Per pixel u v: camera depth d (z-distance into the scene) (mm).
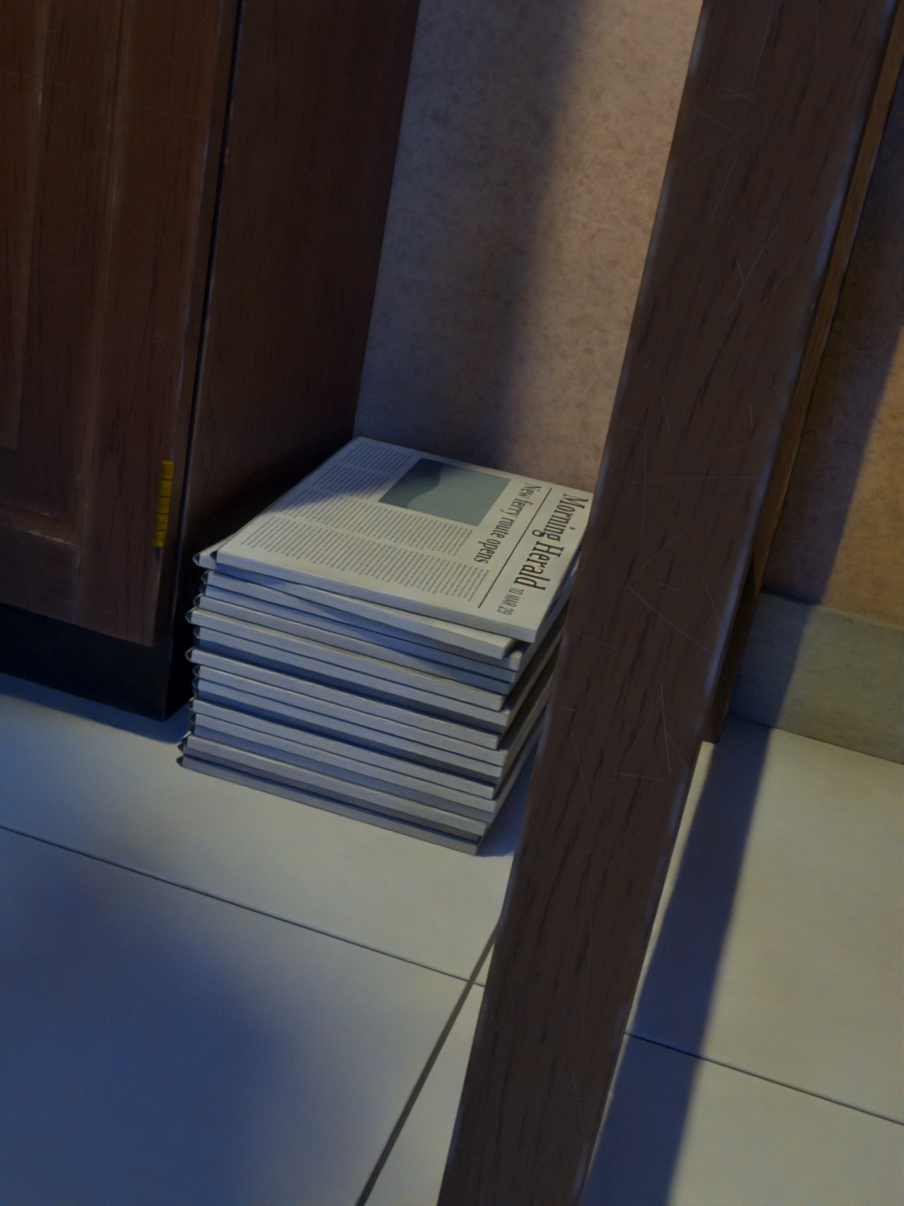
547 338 1047
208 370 811
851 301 987
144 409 796
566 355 1048
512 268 1038
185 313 773
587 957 438
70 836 779
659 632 400
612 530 394
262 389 895
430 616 800
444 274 1052
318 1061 654
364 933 750
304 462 1006
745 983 775
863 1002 780
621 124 989
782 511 1043
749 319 368
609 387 1047
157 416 795
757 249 362
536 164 1011
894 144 950
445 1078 660
